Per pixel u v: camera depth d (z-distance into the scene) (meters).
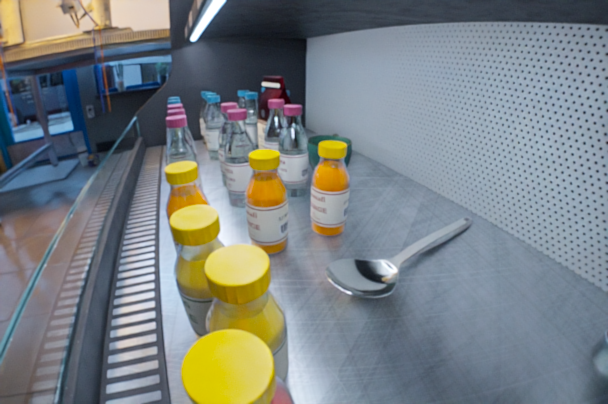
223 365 0.097
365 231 0.433
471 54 0.413
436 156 0.545
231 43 0.844
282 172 0.514
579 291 0.272
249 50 0.886
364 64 0.694
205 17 0.438
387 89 0.638
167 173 0.289
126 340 0.234
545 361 0.199
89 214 1.298
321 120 0.971
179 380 0.208
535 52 0.326
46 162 2.171
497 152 0.413
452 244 0.394
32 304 0.713
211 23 0.536
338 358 0.236
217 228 0.205
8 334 0.586
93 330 0.213
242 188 0.474
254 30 0.695
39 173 1.885
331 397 0.200
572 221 0.307
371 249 0.391
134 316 0.263
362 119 0.756
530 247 0.372
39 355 0.554
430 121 0.545
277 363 0.174
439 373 0.211
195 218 0.201
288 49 0.931
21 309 0.683
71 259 0.955
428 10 0.364
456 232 0.404
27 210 1.312
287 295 0.312
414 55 0.539
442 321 0.266
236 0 0.355
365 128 0.753
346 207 0.406
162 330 0.255
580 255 0.298
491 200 0.444
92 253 0.295
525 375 0.191
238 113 0.430
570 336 0.216
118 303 0.277
